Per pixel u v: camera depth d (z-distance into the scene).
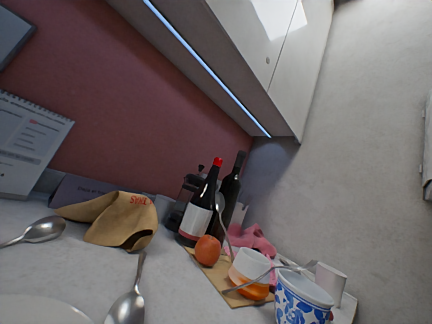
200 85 0.728
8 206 0.308
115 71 0.522
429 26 0.712
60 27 0.429
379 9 0.901
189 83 0.717
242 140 1.017
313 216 0.699
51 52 0.421
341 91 0.848
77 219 0.332
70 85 0.451
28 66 0.397
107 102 0.514
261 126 0.869
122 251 0.303
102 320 0.170
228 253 0.483
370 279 0.526
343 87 0.850
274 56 0.592
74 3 0.444
